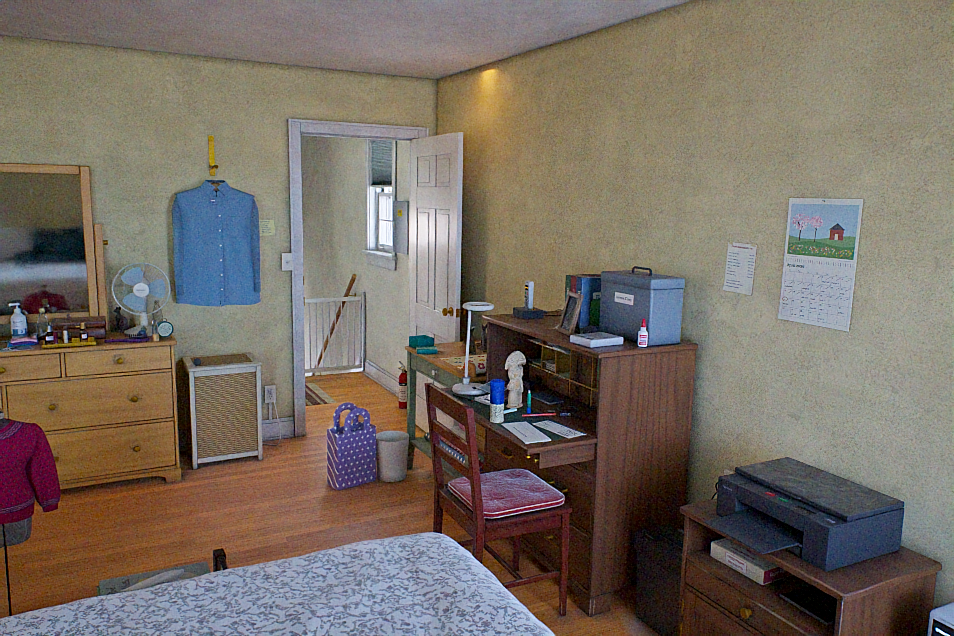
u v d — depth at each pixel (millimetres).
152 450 4196
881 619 2118
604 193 3566
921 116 2210
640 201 3338
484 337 4336
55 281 4240
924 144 2207
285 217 4841
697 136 3008
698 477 3113
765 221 2731
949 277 2164
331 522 3779
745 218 2812
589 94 3628
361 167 6685
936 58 2165
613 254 3531
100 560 3363
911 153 2242
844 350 2475
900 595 2143
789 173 2627
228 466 4518
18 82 4082
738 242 2849
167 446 4230
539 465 2784
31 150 4155
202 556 3411
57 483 2761
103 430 4065
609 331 3152
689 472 3158
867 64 2351
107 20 3585
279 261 4867
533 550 3354
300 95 4766
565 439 2847
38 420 3916
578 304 3088
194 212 4457
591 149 3638
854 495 2276
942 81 2153
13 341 3910
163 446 4220
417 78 5104
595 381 3279
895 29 2266
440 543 1843
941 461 2216
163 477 4330
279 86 4699
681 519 3140
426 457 4732
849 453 2482
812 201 2547
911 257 2259
